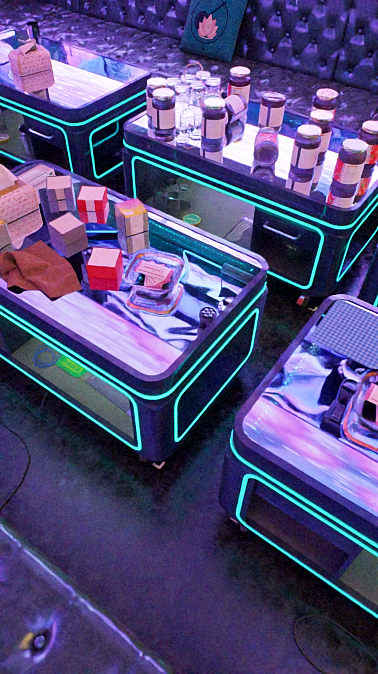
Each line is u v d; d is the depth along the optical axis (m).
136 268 1.630
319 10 3.113
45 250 1.766
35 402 2.057
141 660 1.104
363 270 2.642
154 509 1.762
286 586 1.600
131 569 1.628
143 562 1.643
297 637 1.505
